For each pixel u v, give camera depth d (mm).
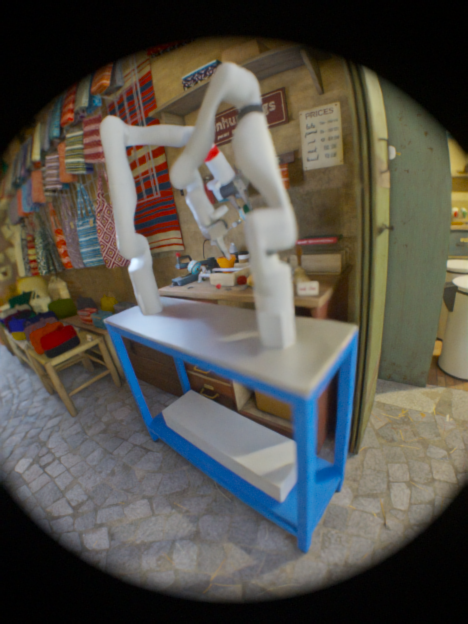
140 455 1286
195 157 719
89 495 1078
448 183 965
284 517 776
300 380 497
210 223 866
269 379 519
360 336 916
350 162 1020
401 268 1239
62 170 1782
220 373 636
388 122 999
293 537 823
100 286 2702
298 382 493
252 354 618
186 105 1231
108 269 2447
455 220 1942
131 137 834
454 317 1334
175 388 1656
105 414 1640
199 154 710
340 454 854
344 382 732
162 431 1237
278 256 1408
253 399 1432
